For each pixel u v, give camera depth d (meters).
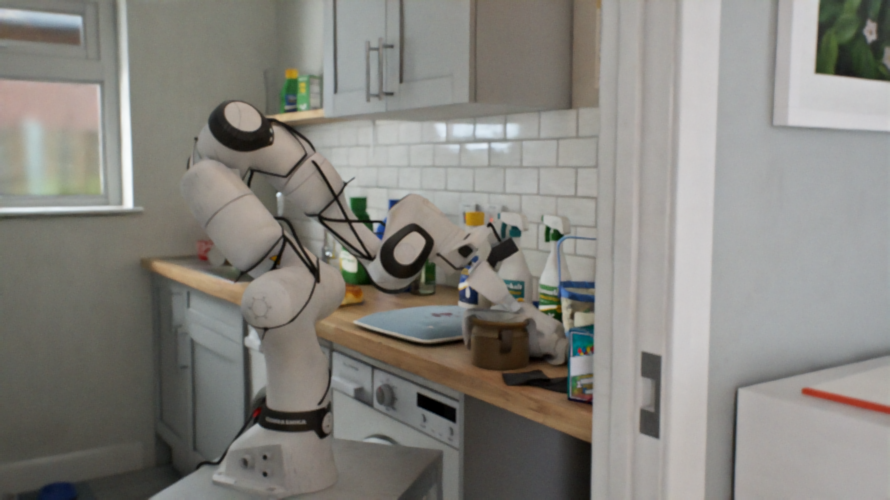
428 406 1.781
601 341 1.158
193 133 3.627
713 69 1.051
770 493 1.092
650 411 1.088
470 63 2.007
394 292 1.728
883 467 0.966
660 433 1.077
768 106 1.146
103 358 3.494
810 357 1.247
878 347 1.348
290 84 3.395
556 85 2.159
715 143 1.091
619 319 1.111
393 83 2.303
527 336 1.616
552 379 1.503
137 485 3.420
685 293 1.059
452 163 2.657
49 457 3.405
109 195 3.618
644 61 1.069
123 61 3.507
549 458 1.786
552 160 2.260
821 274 1.246
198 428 3.135
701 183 1.055
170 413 3.444
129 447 3.568
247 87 3.744
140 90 3.492
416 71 2.217
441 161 2.709
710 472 1.138
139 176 3.517
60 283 3.380
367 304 2.352
